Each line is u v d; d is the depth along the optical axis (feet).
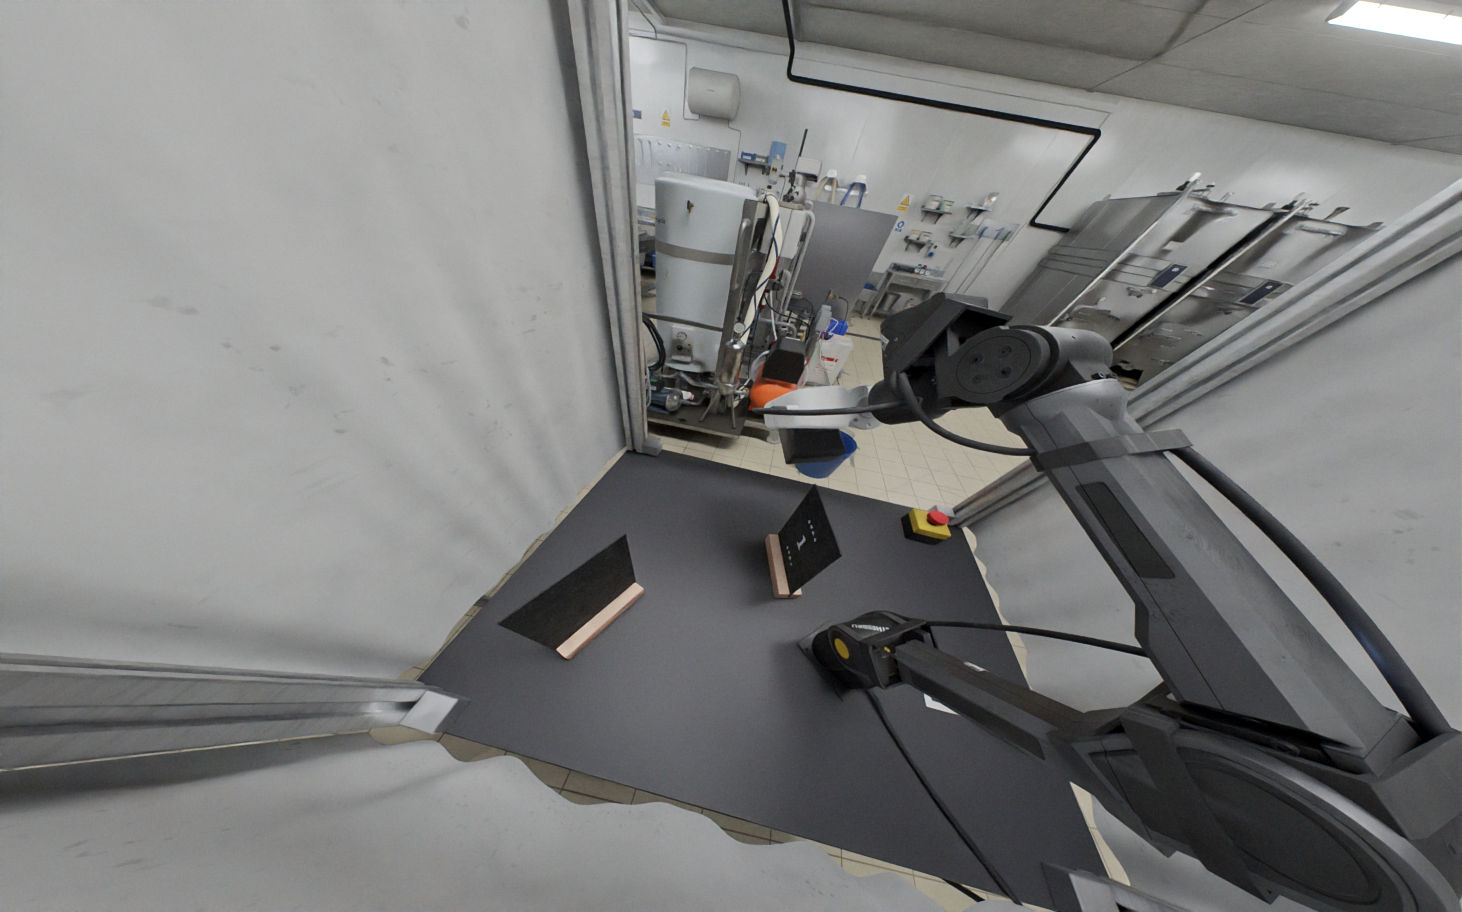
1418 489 0.865
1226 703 0.450
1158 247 10.932
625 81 1.053
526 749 1.158
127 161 0.444
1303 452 1.072
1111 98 11.307
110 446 0.515
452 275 0.925
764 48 11.807
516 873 0.641
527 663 1.359
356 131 0.651
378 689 0.965
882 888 0.979
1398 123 9.807
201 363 0.576
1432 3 6.063
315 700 0.800
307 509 0.793
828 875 0.879
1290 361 1.177
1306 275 10.805
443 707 1.135
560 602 1.088
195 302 0.540
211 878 0.383
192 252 0.514
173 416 0.567
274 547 0.743
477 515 1.297
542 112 0.985
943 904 2.379
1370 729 0.390
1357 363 1.043
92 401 0.493
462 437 1.140
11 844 0.381
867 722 1.374
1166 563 0.486
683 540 1.960
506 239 1.044
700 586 1.743
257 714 0.717
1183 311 12.182
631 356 1.826
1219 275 11.157
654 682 1.373
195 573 0.635
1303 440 1.089
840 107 12.650
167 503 0.579
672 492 2.260
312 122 0.585
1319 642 0.438
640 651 1.457
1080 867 1.133
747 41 11.755
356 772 0.795
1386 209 12.153
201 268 0.527
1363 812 0.356
